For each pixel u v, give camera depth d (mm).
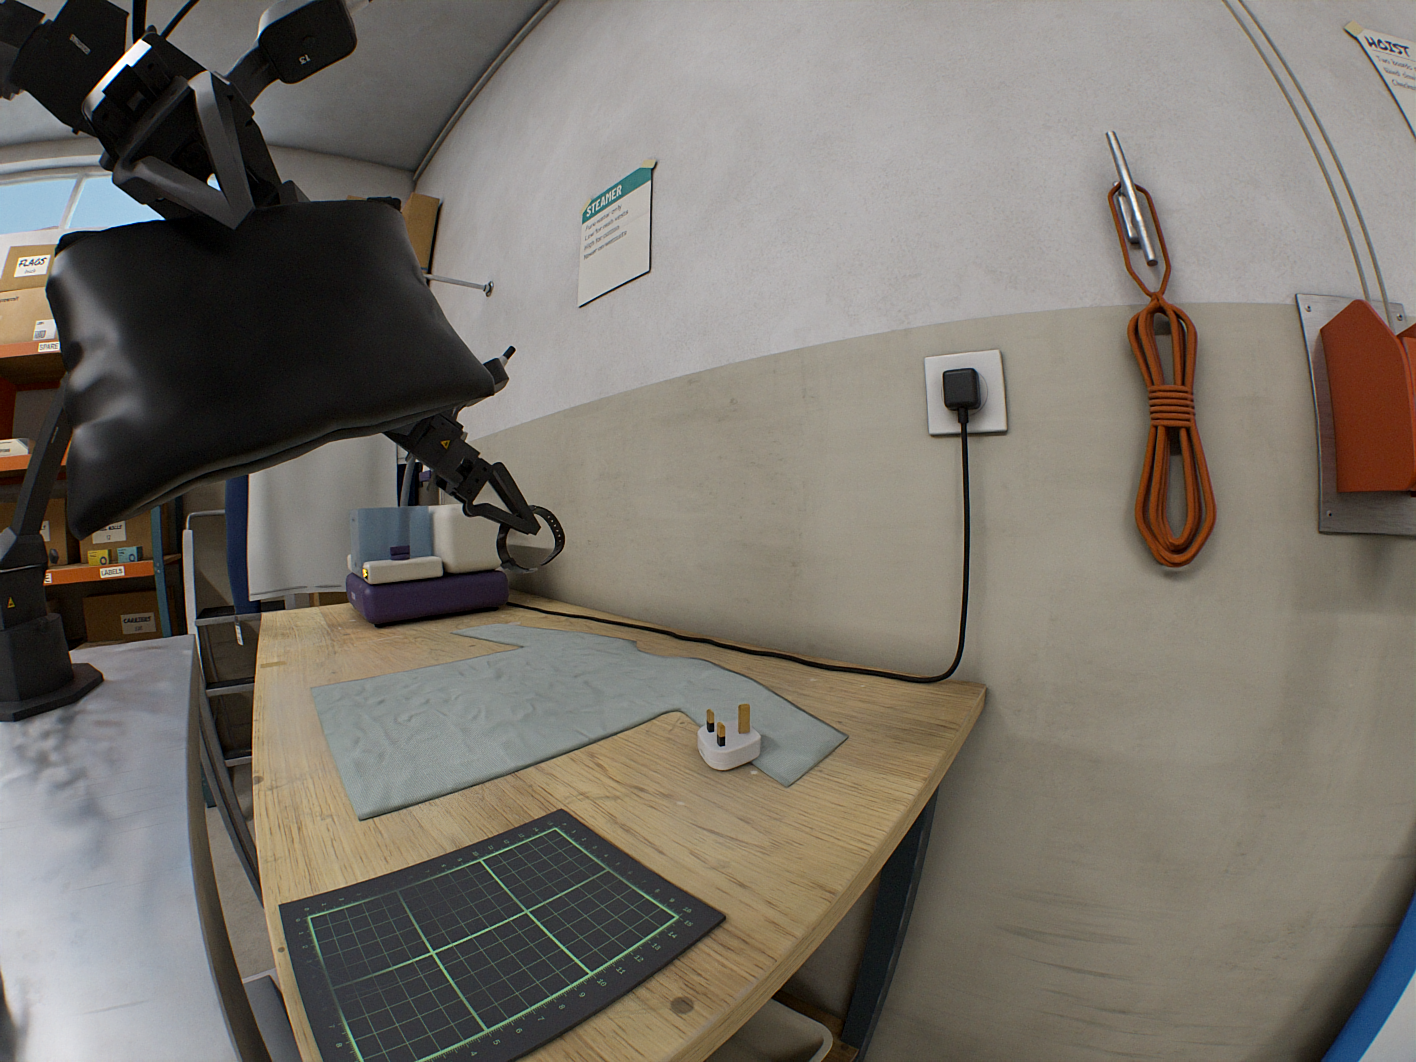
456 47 1148
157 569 966
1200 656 305
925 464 493
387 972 125
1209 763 288
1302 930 149
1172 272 290
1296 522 234
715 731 353
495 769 316
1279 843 210
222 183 84
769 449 625
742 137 604
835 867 218
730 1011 135
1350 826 145
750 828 260
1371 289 127
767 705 442
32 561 192
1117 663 365
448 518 790
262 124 1119
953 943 463
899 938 452
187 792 178
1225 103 182
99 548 896
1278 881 197
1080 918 358
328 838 204
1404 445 96
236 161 85
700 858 233
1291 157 150
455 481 377
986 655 458
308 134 1327
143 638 1066
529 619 807
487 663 557
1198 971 234
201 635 1367
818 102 514
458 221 1390
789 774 316
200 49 537
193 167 104
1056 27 279
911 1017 490
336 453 1125
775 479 622
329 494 1116
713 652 623
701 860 231
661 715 429
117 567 842
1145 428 337
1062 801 394
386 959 131
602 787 305
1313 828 182
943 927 475
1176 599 324
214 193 85
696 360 697
